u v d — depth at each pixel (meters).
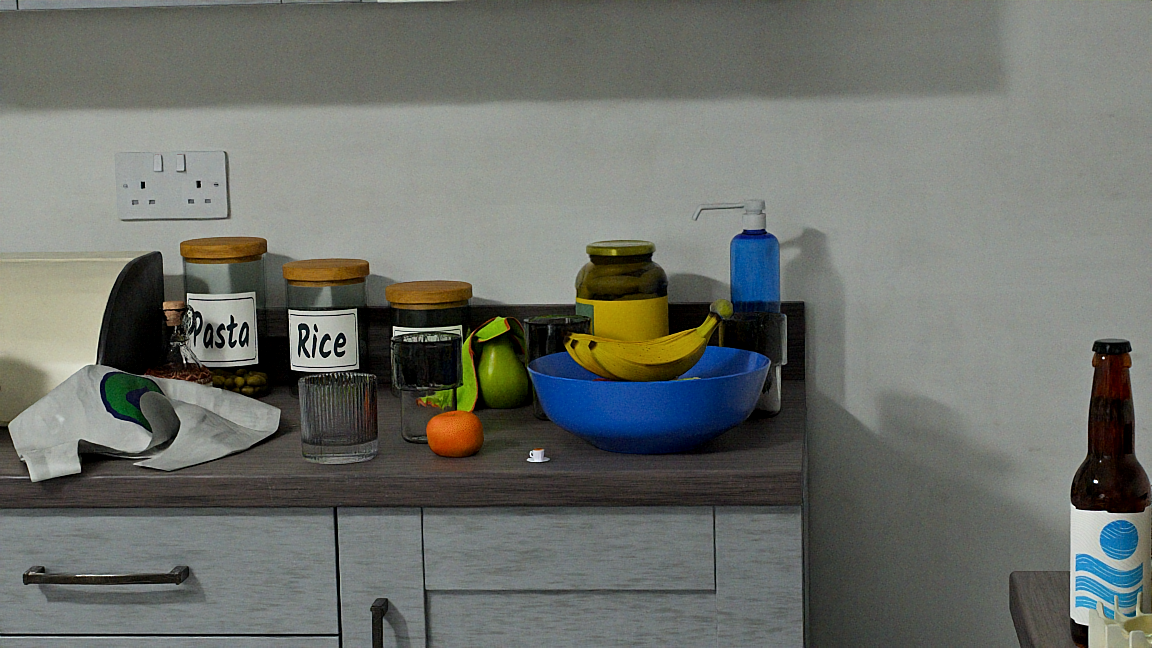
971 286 3.098
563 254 3.142
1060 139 3.062
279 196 3.168
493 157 3.134
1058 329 3.095
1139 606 1.788
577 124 3.118
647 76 3.101
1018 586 2.028
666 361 2.660
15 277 2.987
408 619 2.623
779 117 3.092
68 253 3.106
